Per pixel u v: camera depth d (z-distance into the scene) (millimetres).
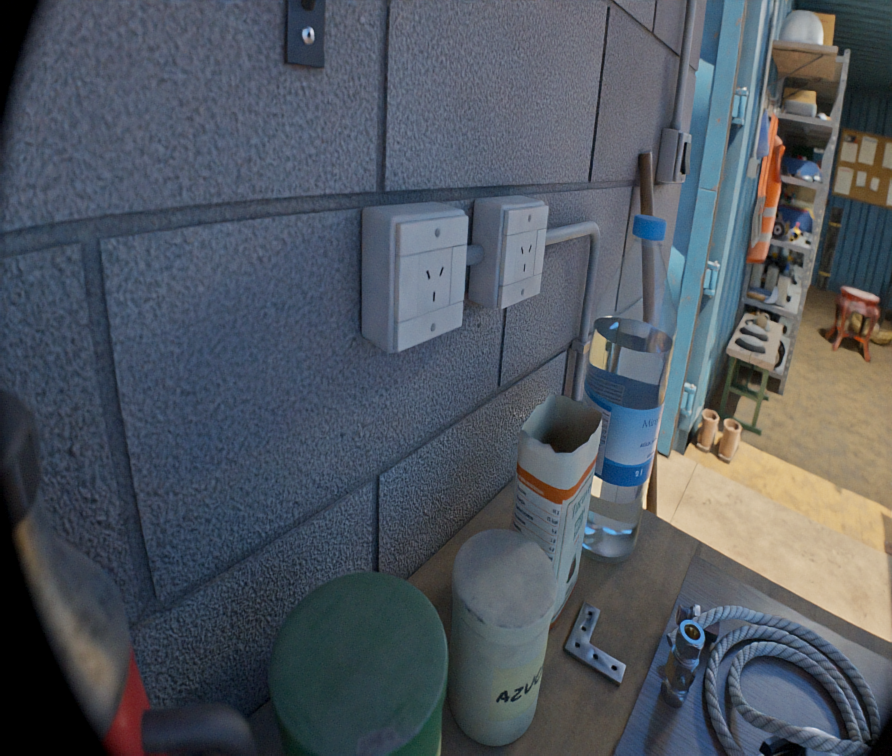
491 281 451
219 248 267
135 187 222
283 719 208
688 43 859
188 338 261
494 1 421
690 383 2413
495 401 576
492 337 538
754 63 2006
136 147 218
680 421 2476
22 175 175
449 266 375
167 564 272
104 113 202
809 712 381
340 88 312
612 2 625
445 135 406
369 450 408
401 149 368
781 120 3492
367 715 216
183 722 148
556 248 627
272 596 349
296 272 314
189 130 239
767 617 465
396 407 426
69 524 218
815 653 426
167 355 253
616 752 356
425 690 232
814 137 4256
